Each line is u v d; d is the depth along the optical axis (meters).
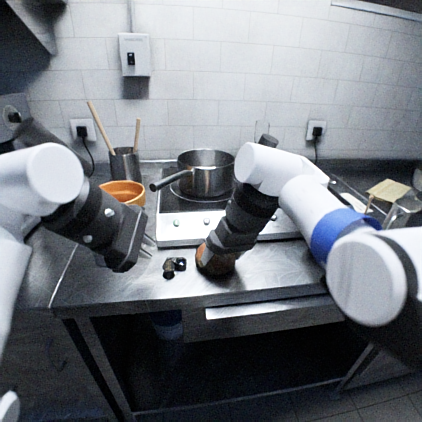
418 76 1.025
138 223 0.431
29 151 0.242
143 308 0.532
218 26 0.834
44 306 0.488
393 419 1.047
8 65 0.792
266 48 0.893
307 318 0.668
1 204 0.289
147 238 0.473
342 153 1.181
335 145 1.152
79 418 0.874
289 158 0.408
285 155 0.407
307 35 0.887
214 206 0.710
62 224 0.306
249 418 1.063
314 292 0.597
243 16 0.828
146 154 1.042
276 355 1.121
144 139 1.008
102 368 0.700
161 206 0.698
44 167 0.246
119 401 0.836
